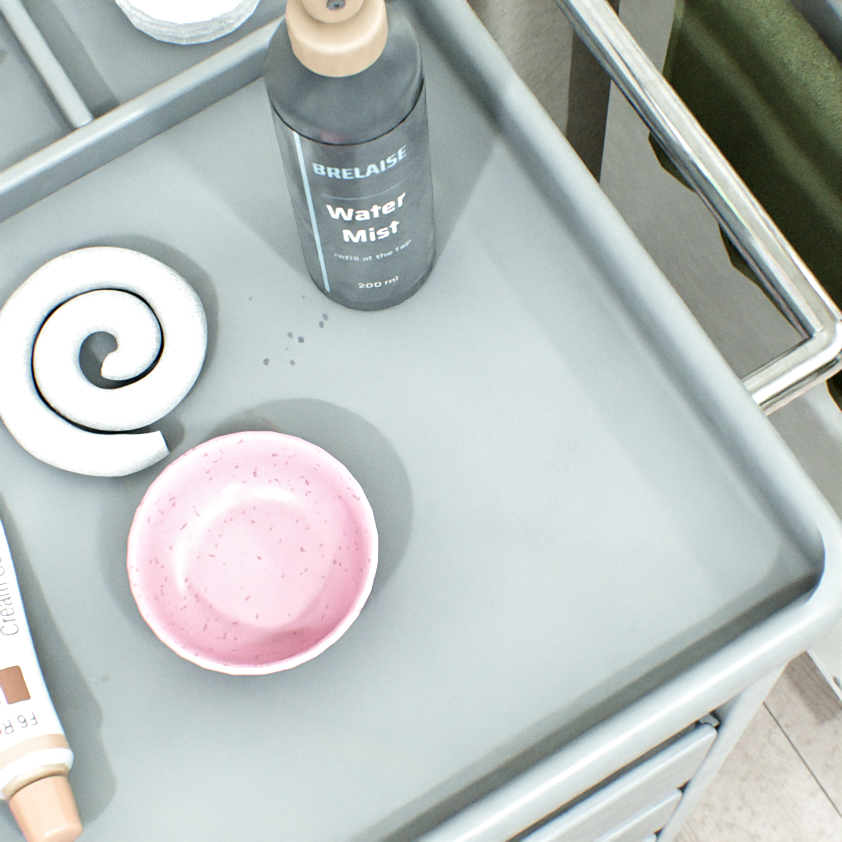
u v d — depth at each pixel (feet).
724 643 2.065
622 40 2.295
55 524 2.145
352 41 1.731
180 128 2.302
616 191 4.112
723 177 2.231
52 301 2.196
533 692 2.061
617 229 2.149
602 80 4.366
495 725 2.051
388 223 2.006
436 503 2.135
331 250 2.066
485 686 2.065
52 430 2.127
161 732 2.064
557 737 2.044
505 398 2.172
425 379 2.184
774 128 2.719
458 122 2.289
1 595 2.072
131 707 2.074
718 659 1.986
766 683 2.465
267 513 2.122
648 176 3.874
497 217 2.246
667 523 2.117
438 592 2.102
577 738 1.974
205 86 2.264
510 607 2.093
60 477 2.163
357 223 1.989
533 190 2.251
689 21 2.789
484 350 2.192
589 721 2.047
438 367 2.188
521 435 2.157
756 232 2.206
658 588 2.093
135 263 2.190
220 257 2.244
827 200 2.694
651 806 3.102
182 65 2.330
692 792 3.235
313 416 2.175
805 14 2.854
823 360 2.154
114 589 2.118
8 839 2.033
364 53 1.748
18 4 2.296
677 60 2.892
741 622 2.076
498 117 2.253
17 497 2.157
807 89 2.584
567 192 2.175
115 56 2.338
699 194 2.249
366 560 2.031
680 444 2.146
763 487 2.088
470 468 2.147
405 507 2.135
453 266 2.228
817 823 4.838
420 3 2.295
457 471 2.146
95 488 2.157
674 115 2.260
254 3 2.346
